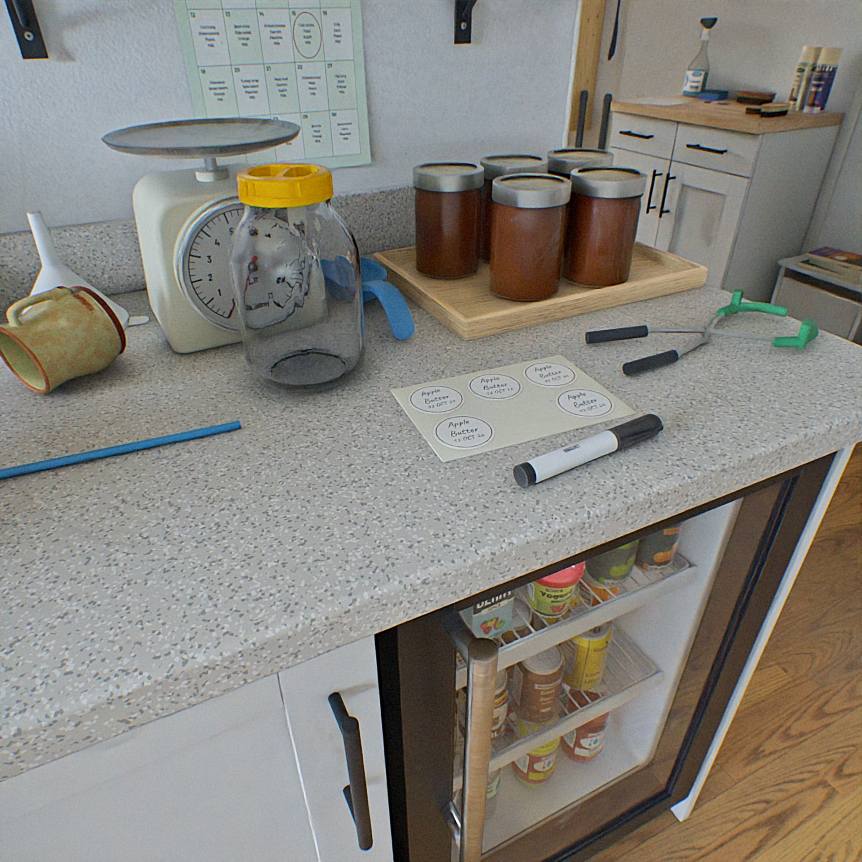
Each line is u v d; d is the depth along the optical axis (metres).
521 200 0.656
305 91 0.782
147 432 0.522
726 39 2.591
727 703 0.896
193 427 0.528
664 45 2.863
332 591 0.376
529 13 0.857
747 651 0.828
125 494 0.455
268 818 0.516
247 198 0.489
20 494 0.456
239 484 0.463
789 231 2.442
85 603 0.371
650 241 2.683
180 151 0.537
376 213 0.876
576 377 0.588
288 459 0.488
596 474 0.468
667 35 2.836
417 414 0.539
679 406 0.547
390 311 0.650
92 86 0.688
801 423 0.522
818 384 0.576
